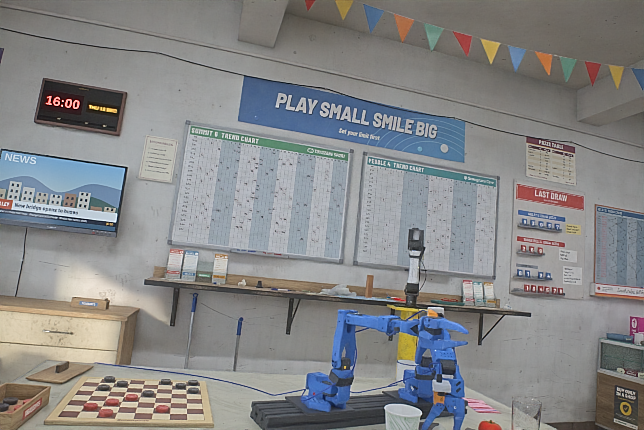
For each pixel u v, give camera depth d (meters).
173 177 2.795
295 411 1.022
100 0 2.788
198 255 2.784
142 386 1.175
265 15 2.671
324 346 2.937
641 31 2.832
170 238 2.730
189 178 2.805
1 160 2.416
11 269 2.485
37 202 2.446
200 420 0.974
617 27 2.829
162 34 2.860
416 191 3.233
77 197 2.507
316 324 2.939
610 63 3.287
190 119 2.864
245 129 2.956
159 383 1.222
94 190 2.536
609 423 3.316
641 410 3.079
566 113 3.735
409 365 1.527
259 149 2.950
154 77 2.830
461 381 0.980
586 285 3.590
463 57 3.481
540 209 3.532
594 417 3.473
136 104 2.781
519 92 3.619
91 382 1.151
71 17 2.715
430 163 3.310
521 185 3.505
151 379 1.252
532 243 3.473
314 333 2.929
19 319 2.102
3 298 2.319
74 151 2.650
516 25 2.964
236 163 2.898
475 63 3.529
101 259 2.626
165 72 2.853
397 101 3.293
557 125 3.674
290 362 2.864
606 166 3.796
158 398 1.091
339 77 3.186
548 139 3.633
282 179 2.970
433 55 3.427
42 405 0.942
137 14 2.844
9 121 2.566
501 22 2.952
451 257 3.251
